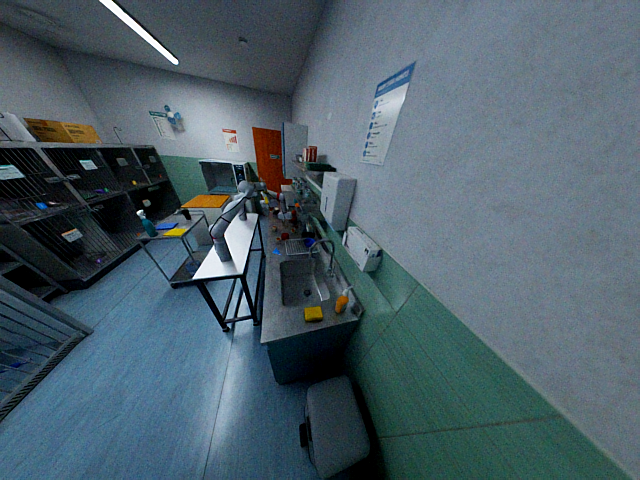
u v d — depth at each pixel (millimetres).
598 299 209
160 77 2458
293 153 1967
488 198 310
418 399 513
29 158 1465
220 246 1123
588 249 213
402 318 559
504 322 300
